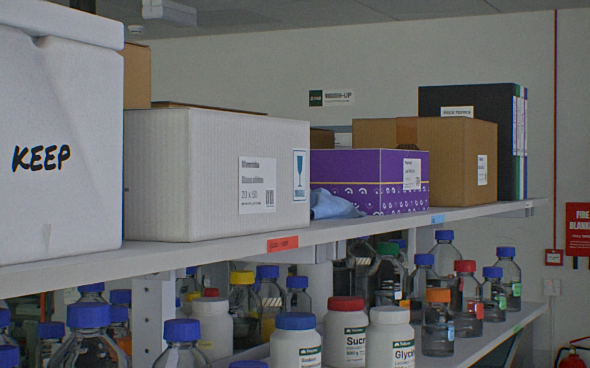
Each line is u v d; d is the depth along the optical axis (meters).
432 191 2.030
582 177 4.954
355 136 2.101
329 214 1.511
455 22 5.241
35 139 0.795
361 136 2.095
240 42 5.842
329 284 2.330
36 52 0.794
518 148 2.523
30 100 0.788
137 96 1.564
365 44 5.478
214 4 4.845
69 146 0.841
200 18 5.297
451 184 2.013
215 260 0.993
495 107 2.474
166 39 6.081
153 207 1.031
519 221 5.102
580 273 4.966
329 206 1.518
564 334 5.007
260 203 1.160
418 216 1.632
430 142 2.031
